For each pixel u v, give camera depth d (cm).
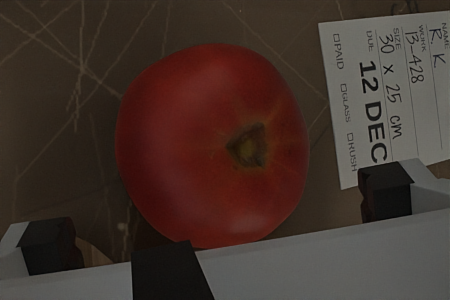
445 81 31.4
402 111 30.0
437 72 31.1
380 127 29.4
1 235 21.6
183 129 19.0
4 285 11.0
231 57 19.9
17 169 21.9
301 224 27.5
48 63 22.3
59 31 22.5
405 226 10.6
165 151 19.2
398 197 14.4
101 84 23.2
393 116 29.7
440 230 10.2
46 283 10.7
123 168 20.4
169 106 19.1
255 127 20.0
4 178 21.6
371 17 29.1
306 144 21.1
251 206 19.7
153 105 19.4
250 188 19.6
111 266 11.1
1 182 21.6
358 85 28.7
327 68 27.9
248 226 20.0
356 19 28.6
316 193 27.8
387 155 29.6
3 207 21.6
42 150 22.3
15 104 21.8
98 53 23.2
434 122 31.0
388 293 8.9
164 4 24.3
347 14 28.5
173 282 9.3
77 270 11.2
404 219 10.9
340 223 28.5
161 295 8.8
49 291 10.5
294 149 20.5
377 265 9.6
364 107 28.9
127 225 23.8
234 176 19.5
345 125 28.4
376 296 8.9
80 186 23.0
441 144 31.3
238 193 19.5
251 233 20.4
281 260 10.3
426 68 30.7
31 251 14.6
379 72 29.3
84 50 22.9
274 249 10.6
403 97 30.0
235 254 10.7
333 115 28.1
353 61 28.5
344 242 10.5
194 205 19.4
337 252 10.2
